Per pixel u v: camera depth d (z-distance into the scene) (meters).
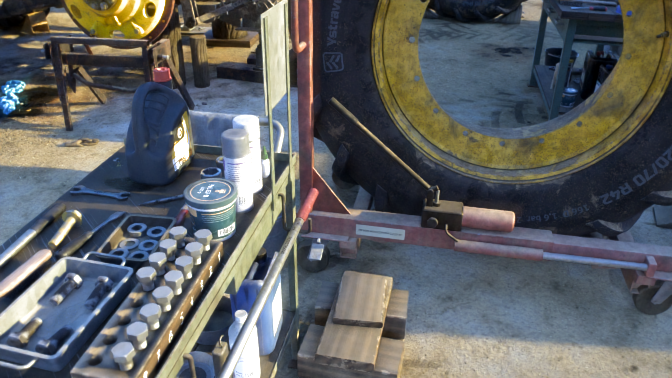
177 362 0.985
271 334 1.707
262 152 1.536
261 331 1.678
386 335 1.933
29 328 0.996
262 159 1.544
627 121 2.178
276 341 1.771
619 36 3.433
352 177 2.509
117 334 0.958
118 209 1.407
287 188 1.695
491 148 2.365
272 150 1.393
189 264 1.076
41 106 4.241
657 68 2.073
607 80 2.472
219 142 1.792
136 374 0.881
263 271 1.701
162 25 3.698
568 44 3.457
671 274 2.149
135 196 1.465
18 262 1.209
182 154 1.556
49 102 4.318
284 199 1.524
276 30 1.331
